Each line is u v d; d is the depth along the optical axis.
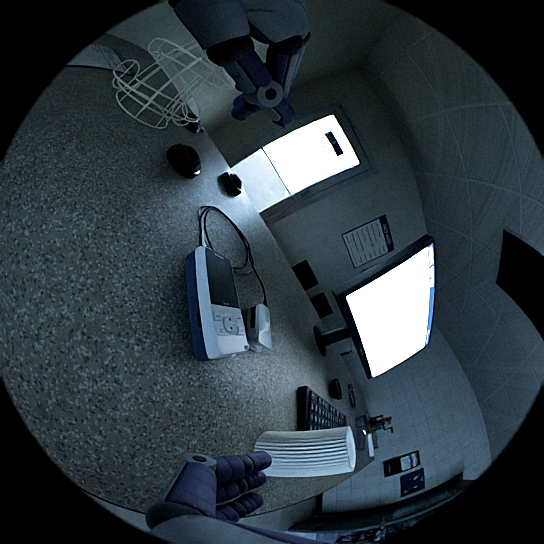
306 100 1.299
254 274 0.341
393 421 1.529
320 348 0.530
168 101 0.264
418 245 0.332
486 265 0.819
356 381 2.482
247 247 0.350
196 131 0.339
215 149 0.446
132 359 0.089
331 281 2.358
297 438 0.129
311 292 2.474
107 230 0.104
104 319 0.082
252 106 0.099
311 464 0.095
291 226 2.045
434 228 1.606
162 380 0.101
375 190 1.715
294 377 0.297
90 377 0.053
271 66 0.055
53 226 0.054
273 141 1.592
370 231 1.958
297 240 2.123
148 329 0.113
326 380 0.466
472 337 1.152
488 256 0.767
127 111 0.131
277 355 0.281
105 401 0.053
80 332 0.061
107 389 0.060
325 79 1.116
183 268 0.179
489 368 0.700
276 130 1.516
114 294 0.096
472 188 0.710
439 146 0.840
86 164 0.082
